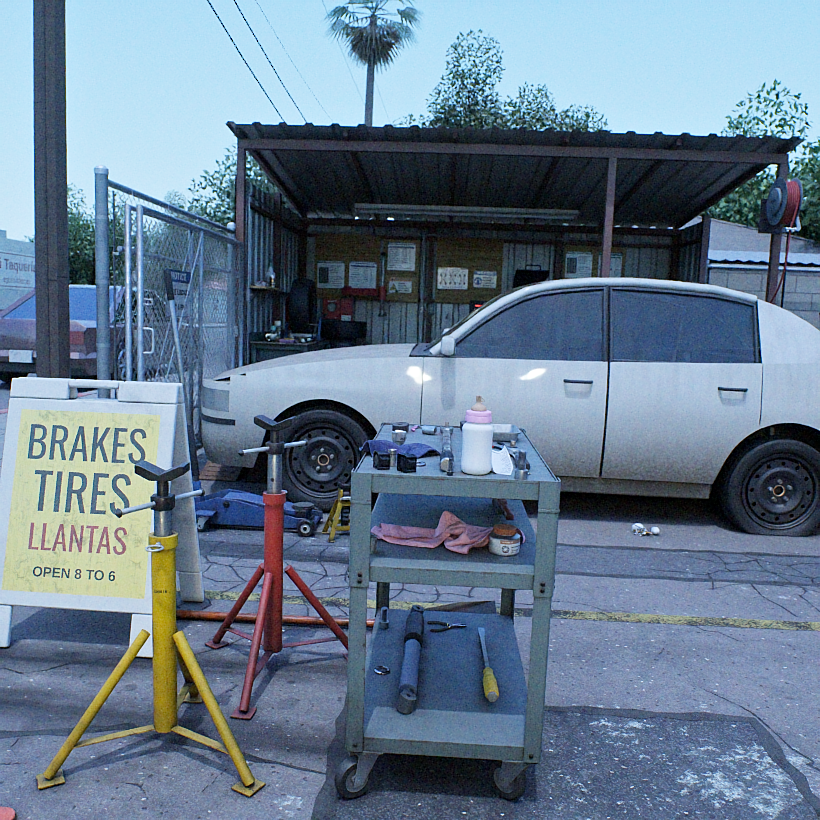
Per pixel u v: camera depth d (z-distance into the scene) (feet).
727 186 25.648
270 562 7.701
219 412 14.201
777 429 14.486
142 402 8.460
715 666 8.392
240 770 5.922
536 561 5.479
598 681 7.960
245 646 8.500
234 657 8.217
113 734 6.158
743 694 7.759
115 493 8.323
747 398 13.571
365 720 5.997
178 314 16.102
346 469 14.275
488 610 9.101
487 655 7.247
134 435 8.400
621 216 30.290
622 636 9.136
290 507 13.126
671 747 6.737
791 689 7.893
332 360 14.009
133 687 7.469
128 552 8.230
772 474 13.816
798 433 14.531
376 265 32.156
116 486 8.333
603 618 9.679
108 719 6.863
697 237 29.042
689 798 6.002
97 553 8.244
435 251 32.148
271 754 6.426
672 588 10.871
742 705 7.529
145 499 8.299
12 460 8.427
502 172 25.016
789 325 13.862
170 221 15.948
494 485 5.440
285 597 10.018
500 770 5.963
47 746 6.391
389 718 6.041
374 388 13.902
